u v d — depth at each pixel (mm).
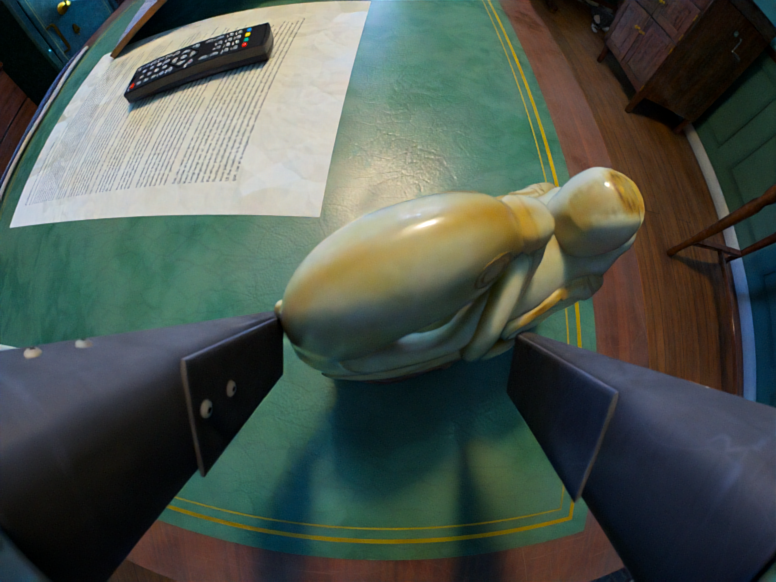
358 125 213
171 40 253
